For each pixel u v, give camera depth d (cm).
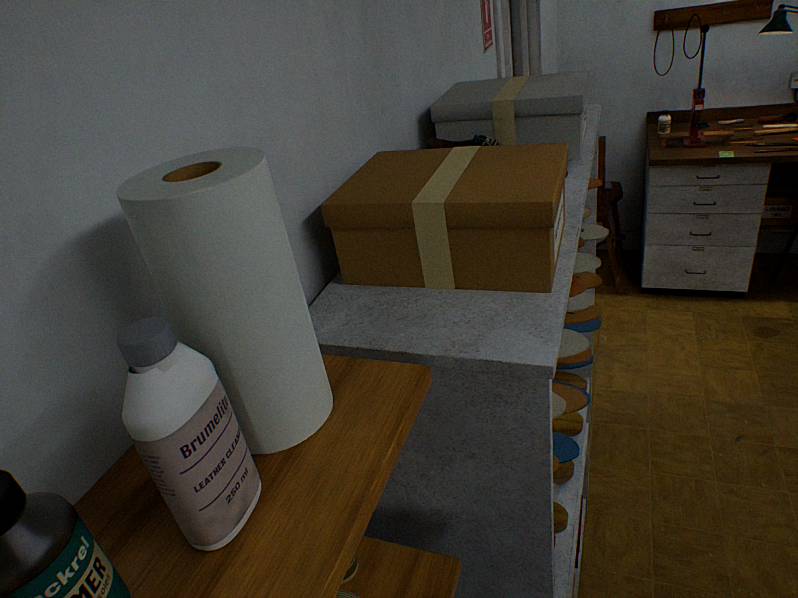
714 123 313.6
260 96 64.2
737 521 200.1
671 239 304.0
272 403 42.8
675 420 245.2
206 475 35.3
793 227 310.2
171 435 32.7
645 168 345.9
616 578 189.5
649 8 303.5
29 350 40.1
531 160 72.4
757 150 268.5
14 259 38.8
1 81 37.4
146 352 31.7
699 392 257.2
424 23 114.3
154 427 32.1
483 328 62.7
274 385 42.3
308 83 73.7
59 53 41.1
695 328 297.4
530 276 66.3
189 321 39.1
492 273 67.9
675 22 301.3
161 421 32.1
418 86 112.7
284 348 41.7
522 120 104.1
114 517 41.9
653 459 229.3
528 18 255.4
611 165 354.3
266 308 39.6
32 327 40.2
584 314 136.6
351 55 84.8
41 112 40.1
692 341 288.8
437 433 66.9
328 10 77.7
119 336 32.3
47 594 28.8
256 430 43.7
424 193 68.0
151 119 49.5
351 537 37.5
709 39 301.2
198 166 40.4
